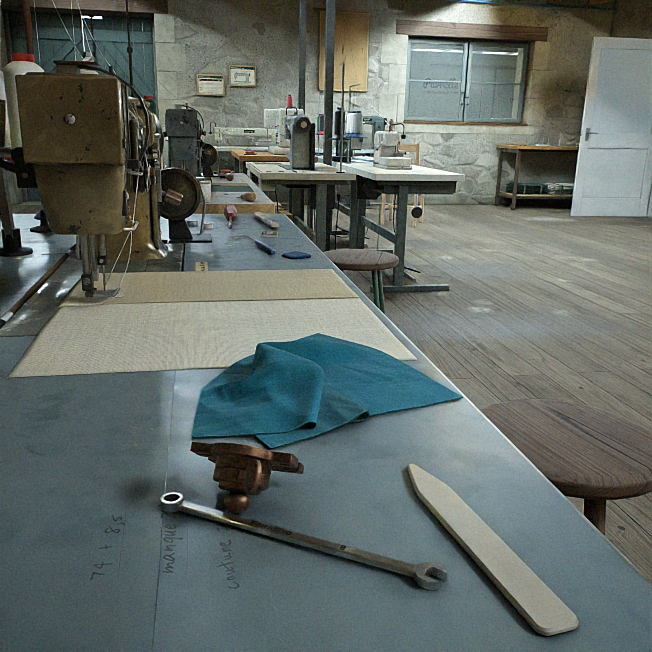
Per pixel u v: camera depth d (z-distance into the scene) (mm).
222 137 8573
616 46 7850
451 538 352
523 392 2720
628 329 3626
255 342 660
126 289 857
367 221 5022
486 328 3587
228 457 363
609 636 286
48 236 1242
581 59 9148
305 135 4161
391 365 602
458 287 4504
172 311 762
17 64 1100
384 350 644
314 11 8344
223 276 943
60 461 423
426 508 380
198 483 401
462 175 4138
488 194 9460
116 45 8400
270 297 829
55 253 1077
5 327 693
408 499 388
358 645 278
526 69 9218
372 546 344
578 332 3552
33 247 1132
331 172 4062
